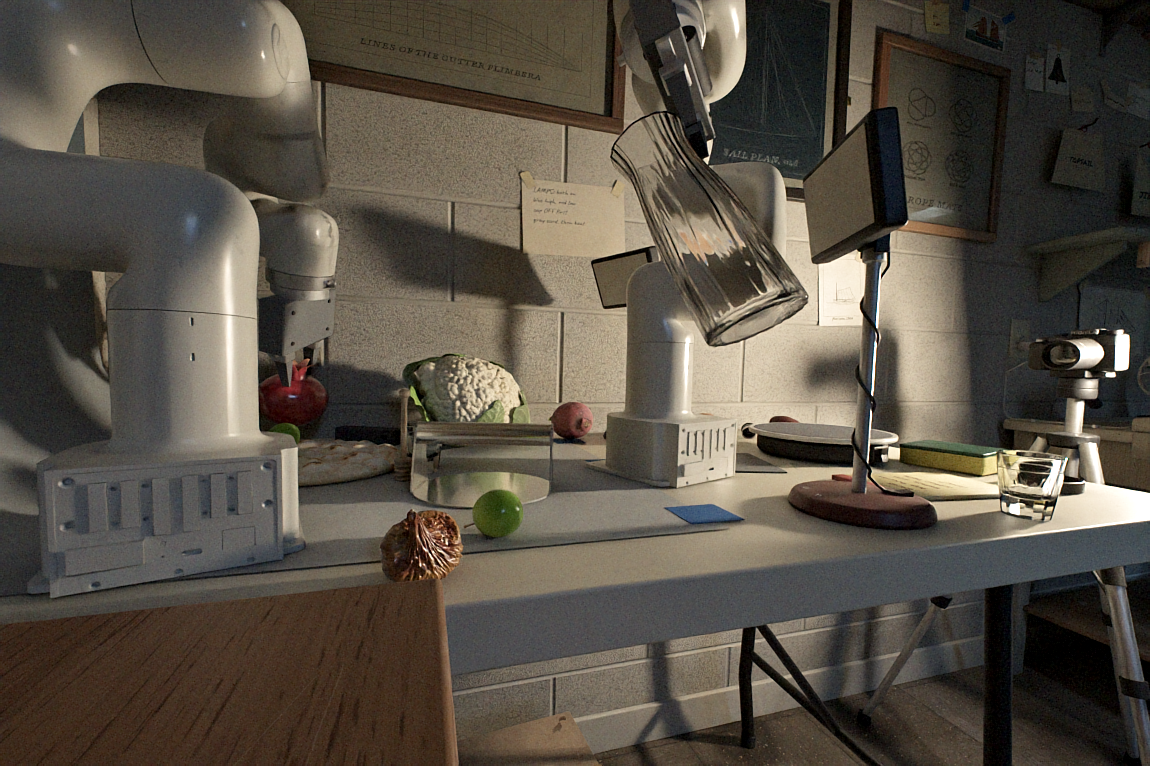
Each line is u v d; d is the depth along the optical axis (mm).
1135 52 1373
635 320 575
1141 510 471
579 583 289
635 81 566
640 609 293
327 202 807
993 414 1310
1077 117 1322
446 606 260
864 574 344
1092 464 828
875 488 468
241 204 331
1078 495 525
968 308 1254
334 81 788
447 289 873
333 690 124
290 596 172
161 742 106
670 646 1065
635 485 527
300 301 622
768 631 713
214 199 315
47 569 271
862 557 343
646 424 537
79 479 259
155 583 278
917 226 1161
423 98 831
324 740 107
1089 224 1368
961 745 1059
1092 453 832
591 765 722
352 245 823
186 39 366
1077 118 1323
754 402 1085
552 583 288
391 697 121
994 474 627
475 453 697
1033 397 1352
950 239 1219
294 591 272
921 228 1165
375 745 106
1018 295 1305
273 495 307
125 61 371
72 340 616
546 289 926
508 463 631
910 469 648
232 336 329
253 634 148
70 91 355
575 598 280
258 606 165
